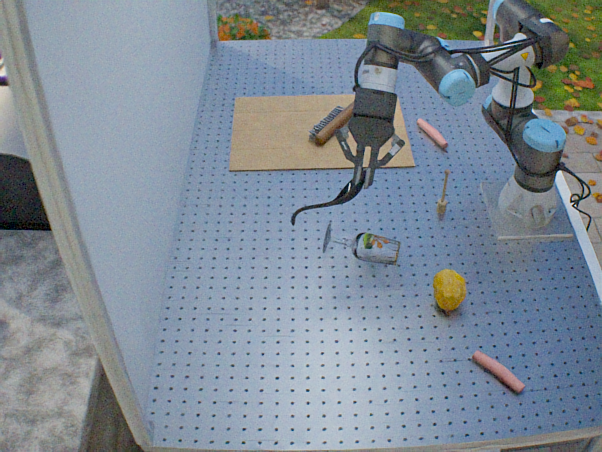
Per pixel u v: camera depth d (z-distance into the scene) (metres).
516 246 1.337
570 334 1.157
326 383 1.109
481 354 1.116
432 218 1.408
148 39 1.156
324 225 1.401
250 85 1.814
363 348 1.162
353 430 1.036
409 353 1.150
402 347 1.160
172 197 1.382
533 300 1.226
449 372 1.114
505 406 1.061
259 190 1.489
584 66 3.658
